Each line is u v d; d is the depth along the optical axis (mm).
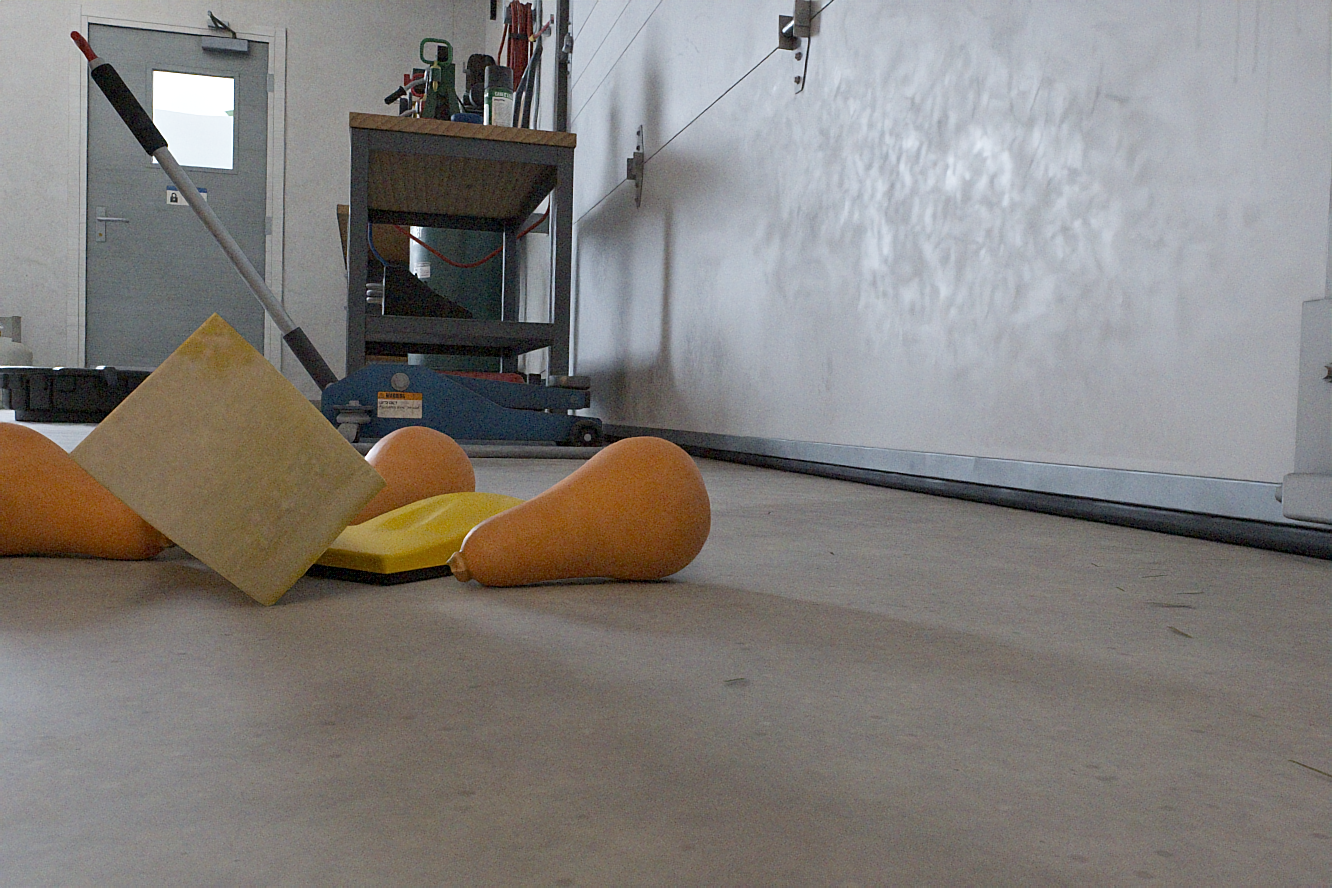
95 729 265
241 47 5820
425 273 3552
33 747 250
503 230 3182
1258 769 258
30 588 454
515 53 4169
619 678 329
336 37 5992
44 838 199
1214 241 751
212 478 397
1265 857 206
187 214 5830
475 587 486
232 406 397
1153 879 194
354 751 253
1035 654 379
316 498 425
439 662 343
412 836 204
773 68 1587
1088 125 886
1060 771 253
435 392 1745
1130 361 831
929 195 1136
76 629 377
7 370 3102
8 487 516
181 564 530
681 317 2028
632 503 485
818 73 1426
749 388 1659
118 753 247
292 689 306
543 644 373
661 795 230
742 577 538
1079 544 723
